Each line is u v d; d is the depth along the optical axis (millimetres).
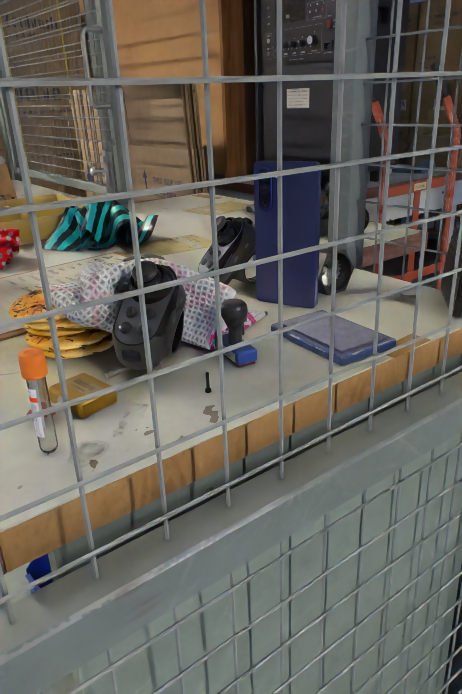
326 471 433
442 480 690
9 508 358
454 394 534
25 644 307
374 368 457
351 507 582
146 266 497
